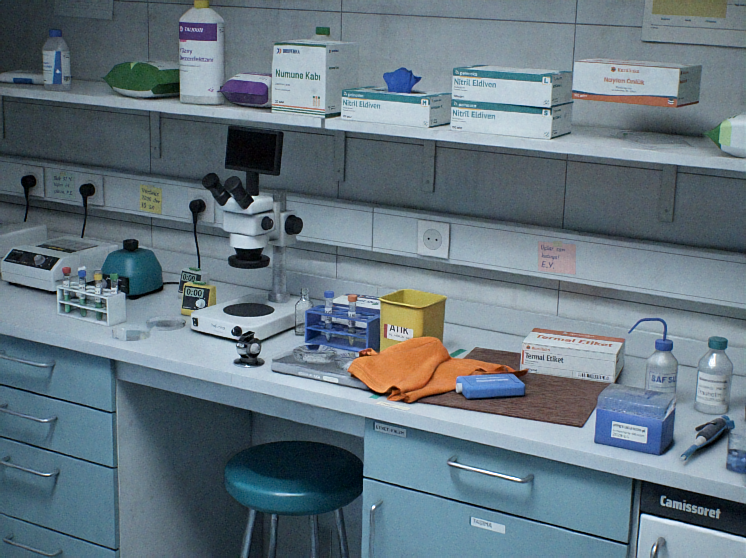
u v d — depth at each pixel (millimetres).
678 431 2403
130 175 3455
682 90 2452
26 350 3000
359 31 3064
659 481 2231
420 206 3075
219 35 2990
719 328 2760
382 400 2529
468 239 2971
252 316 2924
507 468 2404
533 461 2373
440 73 2977
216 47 2991
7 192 3704
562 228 2900
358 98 2798
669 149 2498
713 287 2698
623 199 2812
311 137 3194
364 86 3087
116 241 3583
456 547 2497
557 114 2607
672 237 2773
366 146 3118
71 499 3024
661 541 2250
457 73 2663
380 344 2791
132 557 3041
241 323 2868
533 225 2922
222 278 3405
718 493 2180
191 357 2767
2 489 3141
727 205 2698
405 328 2739
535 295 2967
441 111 2752
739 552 2197
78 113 3570
